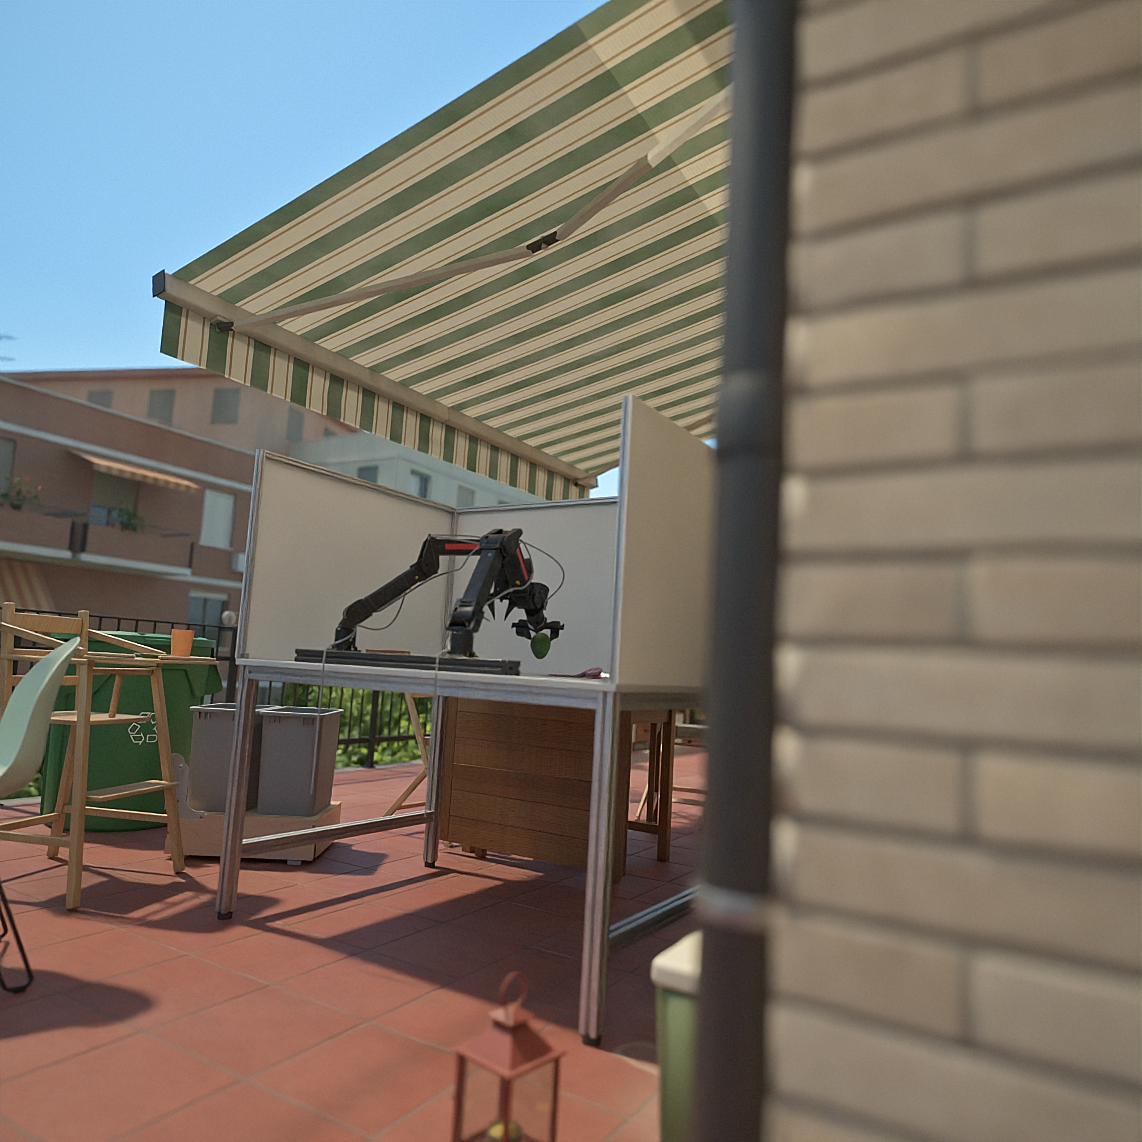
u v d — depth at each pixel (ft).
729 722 2.358
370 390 12.658
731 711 2.359
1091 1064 1.636
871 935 1.870
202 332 10.171
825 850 1.947
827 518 2.040
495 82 7.556
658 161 8.293
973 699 1.825
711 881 2.341
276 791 10.738
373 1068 5.399
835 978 1.897
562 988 6.938
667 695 6.931
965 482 1.891
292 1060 5.443
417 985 6.820
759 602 2.364
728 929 2.283
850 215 2.105
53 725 11.984
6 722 7.274
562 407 14.680
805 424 2.099
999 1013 1.725
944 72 2.030
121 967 6.836
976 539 1.864
